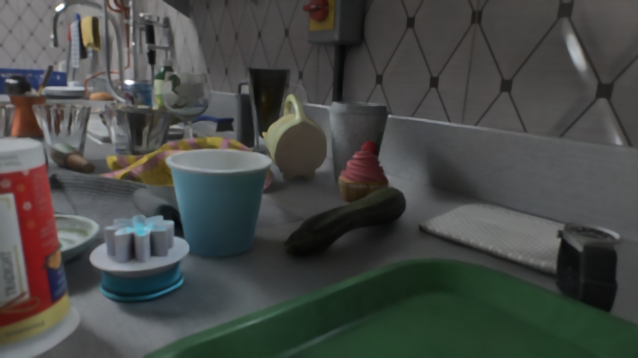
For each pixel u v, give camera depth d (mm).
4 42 2731
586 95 490
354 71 781
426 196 595
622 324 250
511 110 561
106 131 963
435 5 632
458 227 450
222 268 340
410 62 679
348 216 390
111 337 246
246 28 1060
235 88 1140
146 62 1683
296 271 343
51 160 685
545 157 518
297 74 917
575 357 244
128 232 298
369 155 531
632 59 452
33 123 892
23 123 884
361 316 271
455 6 606
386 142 718
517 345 252
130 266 278
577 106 499
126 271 273
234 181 338
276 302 294
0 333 217
